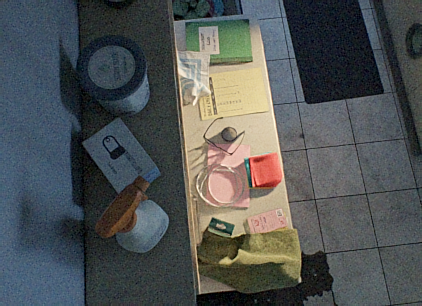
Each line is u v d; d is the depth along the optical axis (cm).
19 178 52.5
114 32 89.6
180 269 75.5
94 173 80.7
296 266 148.4
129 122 83.7
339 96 260.1
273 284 147.1
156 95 85.4
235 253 150.5
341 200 241.8
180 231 77.4
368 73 264.3
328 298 226.4
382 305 225.3
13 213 49.8
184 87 156.3
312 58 267.3
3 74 51.1
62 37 77.4
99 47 74.5
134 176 72.8
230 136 163.8
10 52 53.8
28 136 56.7
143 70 72.9
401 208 240.4
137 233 59.3
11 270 47.8
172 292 74.4
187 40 174.5
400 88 255.4
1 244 46.1
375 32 273.6
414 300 226.0
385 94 261.0
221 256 150.2
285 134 253.5
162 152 81.9
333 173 246.4
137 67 73.1
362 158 249.0
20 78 56.1
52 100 68.1
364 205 241.0
